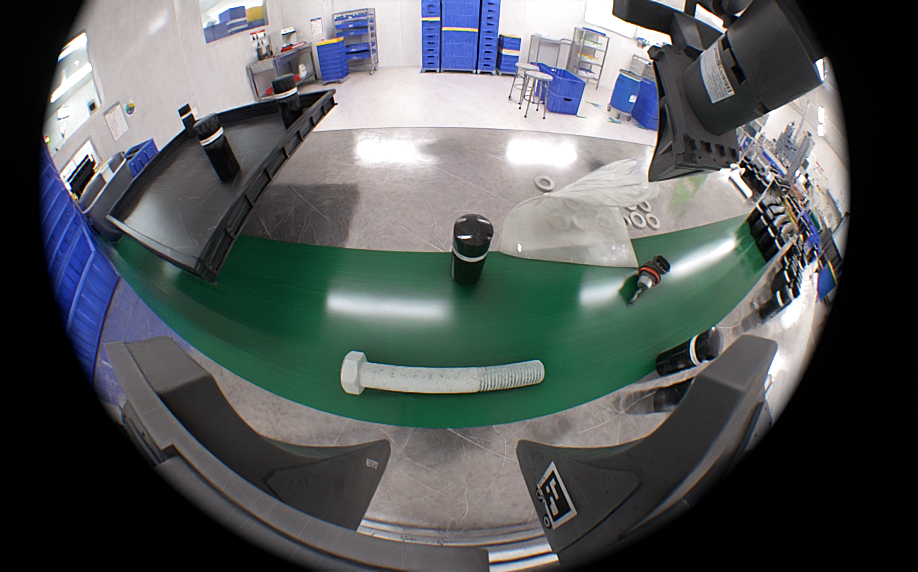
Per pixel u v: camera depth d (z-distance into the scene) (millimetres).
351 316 173
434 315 179
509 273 210
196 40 1254
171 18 744
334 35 3111
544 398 119
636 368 118
